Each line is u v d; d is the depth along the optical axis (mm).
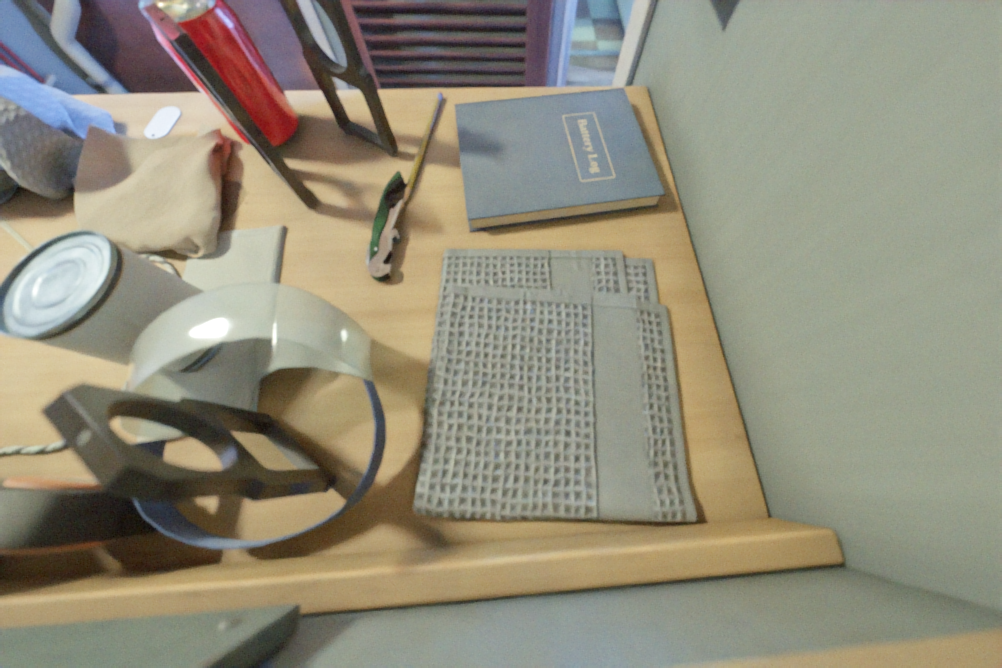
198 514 225
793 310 212
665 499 225
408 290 290
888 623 124
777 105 217
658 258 310
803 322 205
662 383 261
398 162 343
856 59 168
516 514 223
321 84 307
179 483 126
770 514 238
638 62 426
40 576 210
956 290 134
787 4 206
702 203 304
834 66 179
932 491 145
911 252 149
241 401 248
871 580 163
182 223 284
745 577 180
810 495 205
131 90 1192
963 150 130
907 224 150
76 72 1070
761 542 184
